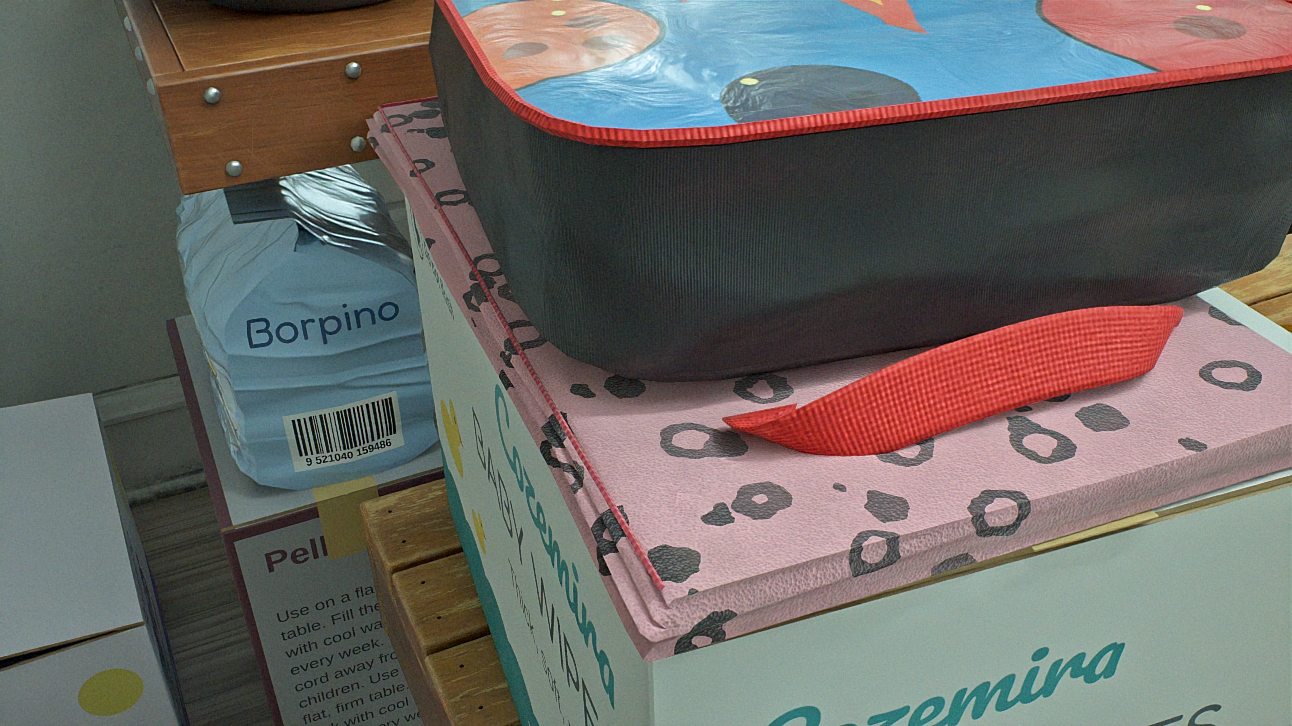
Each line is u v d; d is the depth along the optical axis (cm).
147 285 157.4
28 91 140.3
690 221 38.9
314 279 86.8
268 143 78.7
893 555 36.4
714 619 34.7
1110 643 43.3
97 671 105.9
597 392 43.6
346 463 95.6
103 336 158.1
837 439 39.4
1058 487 38.3
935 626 39.4
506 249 46.1
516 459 52.8
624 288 40.2
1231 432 40.5
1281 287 114.4
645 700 37.3
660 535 36.5
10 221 146.3
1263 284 114.9
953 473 38.9
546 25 45.6
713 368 41.6
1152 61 41.2
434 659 76.5
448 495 87.8
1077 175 41.6
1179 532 41.3
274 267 86.3
